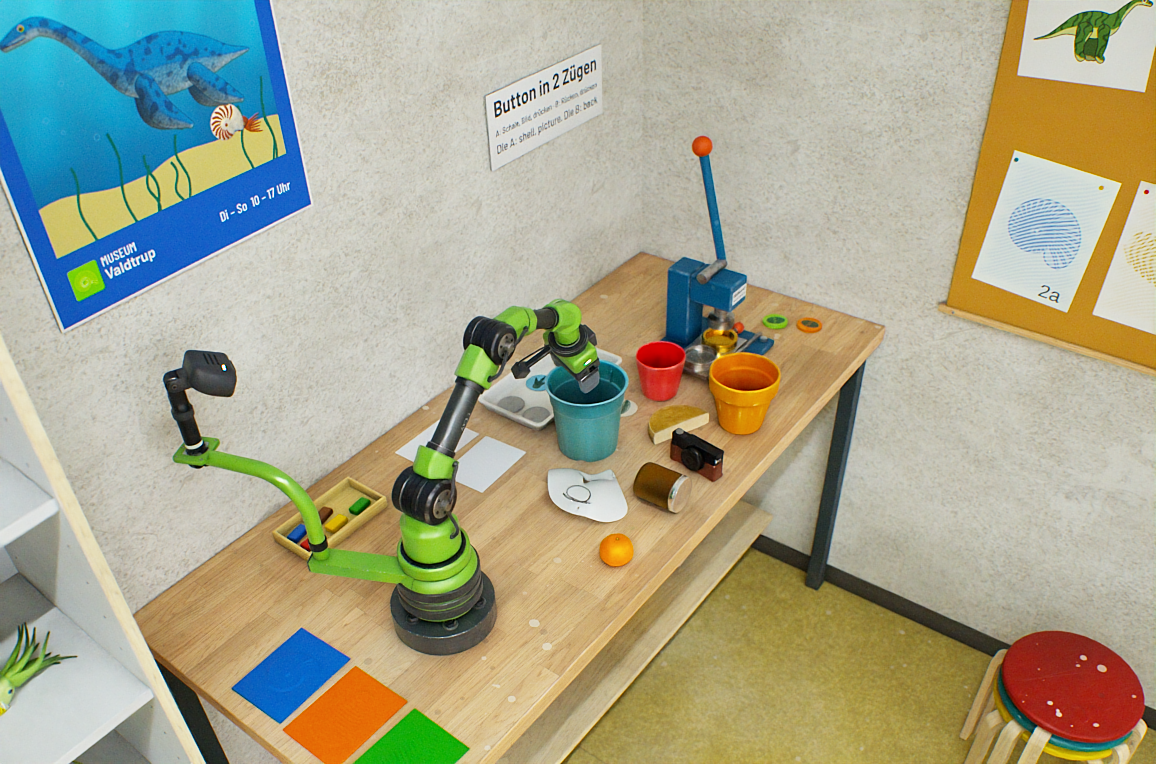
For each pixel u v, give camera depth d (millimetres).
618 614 1639
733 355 1992
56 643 1352
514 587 1703
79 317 1415
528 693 1524
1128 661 2322
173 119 1415
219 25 1414
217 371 1443
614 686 2349
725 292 2078
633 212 2540
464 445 2023
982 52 1813
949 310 2133
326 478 1971
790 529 2844
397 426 2091
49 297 1366
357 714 1509
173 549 1736
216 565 1794
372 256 1858
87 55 1276
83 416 1492
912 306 2207
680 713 2536
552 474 1858
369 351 1951
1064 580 2325
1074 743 1945
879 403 2409
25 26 1198
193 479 1714
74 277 1385
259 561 1795
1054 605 2382
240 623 1678
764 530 2917
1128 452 2048
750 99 2189
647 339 2291
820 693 2551
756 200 2324
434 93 1824
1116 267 1851
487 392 2115
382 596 1707
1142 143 1704
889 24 1899
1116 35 1637
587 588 1689
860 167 2107
